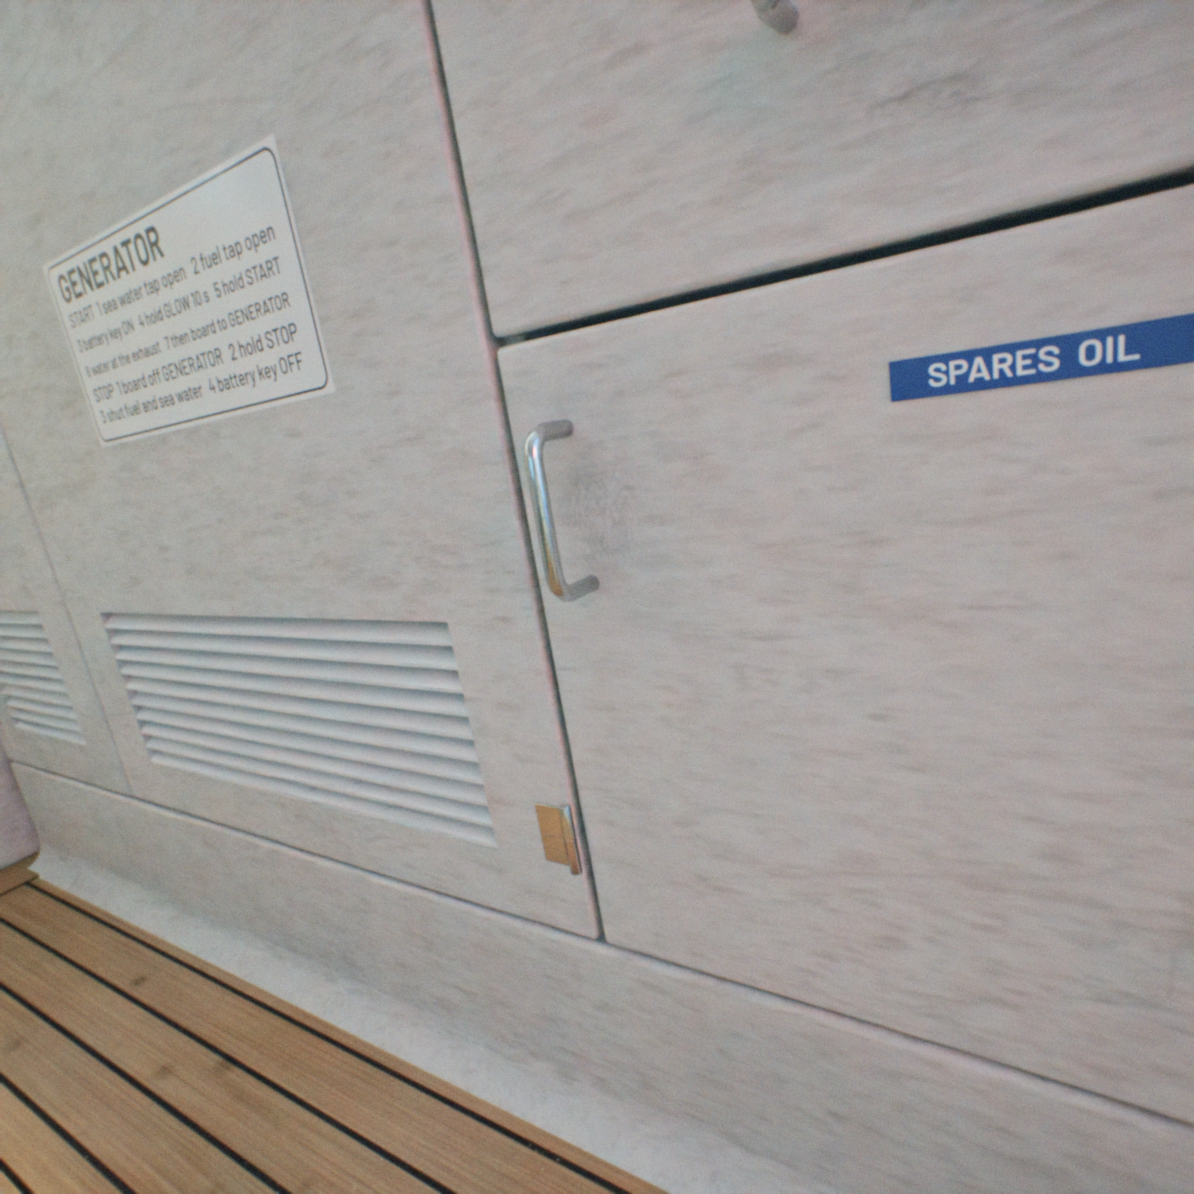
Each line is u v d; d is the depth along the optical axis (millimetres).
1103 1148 377
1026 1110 393
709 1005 494
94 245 605
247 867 801
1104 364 280
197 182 518
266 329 526
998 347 296
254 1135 629
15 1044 783
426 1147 593
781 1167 504
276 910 795
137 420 651
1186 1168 357
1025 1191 408
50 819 1103
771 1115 495
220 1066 707
